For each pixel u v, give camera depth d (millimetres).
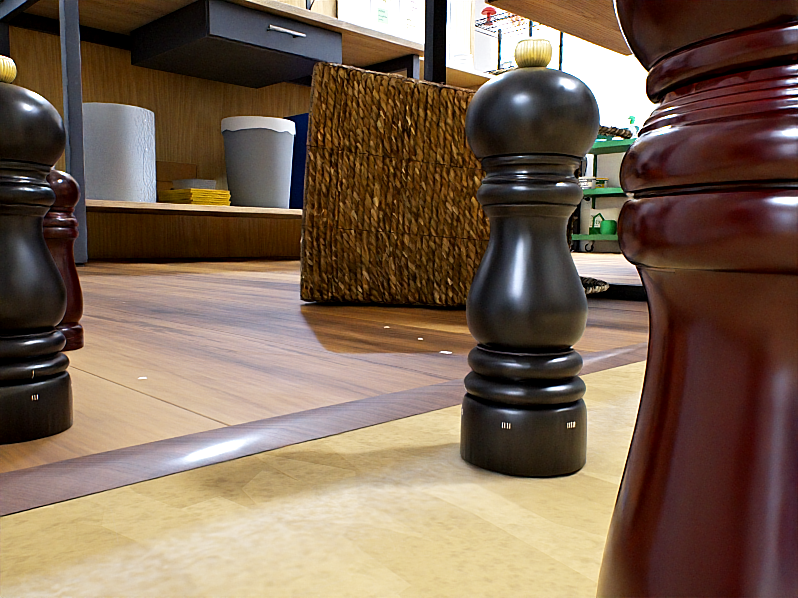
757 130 74
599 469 299
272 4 2395
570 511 252
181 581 199
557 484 280
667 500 87
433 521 242
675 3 81
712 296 82
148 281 1461
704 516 82
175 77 2957
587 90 281
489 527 237
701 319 84
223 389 444
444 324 790
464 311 933
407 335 699
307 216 971
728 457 81
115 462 286
